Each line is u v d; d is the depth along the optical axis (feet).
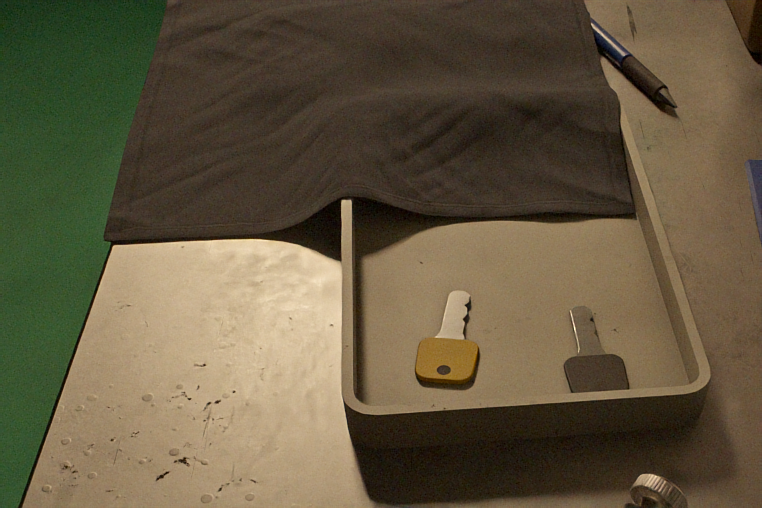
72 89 6.786
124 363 1.221
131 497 1.090
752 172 1.515
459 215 1.408
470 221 1.409
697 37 1.808
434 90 1.558
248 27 1.728
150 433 1.150
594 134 1.508
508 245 1.378
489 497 1.109
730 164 1.549
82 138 6.415
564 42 1.685
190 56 1.688
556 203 1.427
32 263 5.606
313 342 1.258
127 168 1.477
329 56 1.648
